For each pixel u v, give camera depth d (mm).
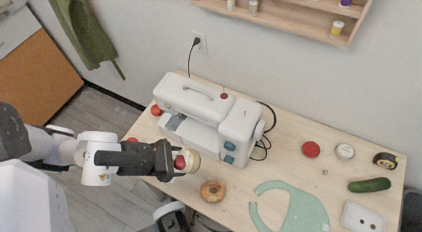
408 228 1314
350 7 647
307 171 983
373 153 1006
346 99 929
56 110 2032
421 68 708
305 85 975
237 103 852
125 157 571
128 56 1493
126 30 1288
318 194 934
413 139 921
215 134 1001
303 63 897
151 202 1691
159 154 699
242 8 825
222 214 917
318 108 1039
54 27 1686
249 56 1001
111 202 1707
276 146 1048
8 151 460
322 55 833
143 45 1319
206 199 920
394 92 808
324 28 747
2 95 1627
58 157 707
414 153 972
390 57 726
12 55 1594
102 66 1799
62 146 697
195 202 946
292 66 933
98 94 2228
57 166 723
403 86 777
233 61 1071
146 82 1648
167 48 1234
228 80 1193
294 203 918
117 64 1528
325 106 1010
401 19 637
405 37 665
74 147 634
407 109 834
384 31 679
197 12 955
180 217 1446
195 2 855
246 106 843
